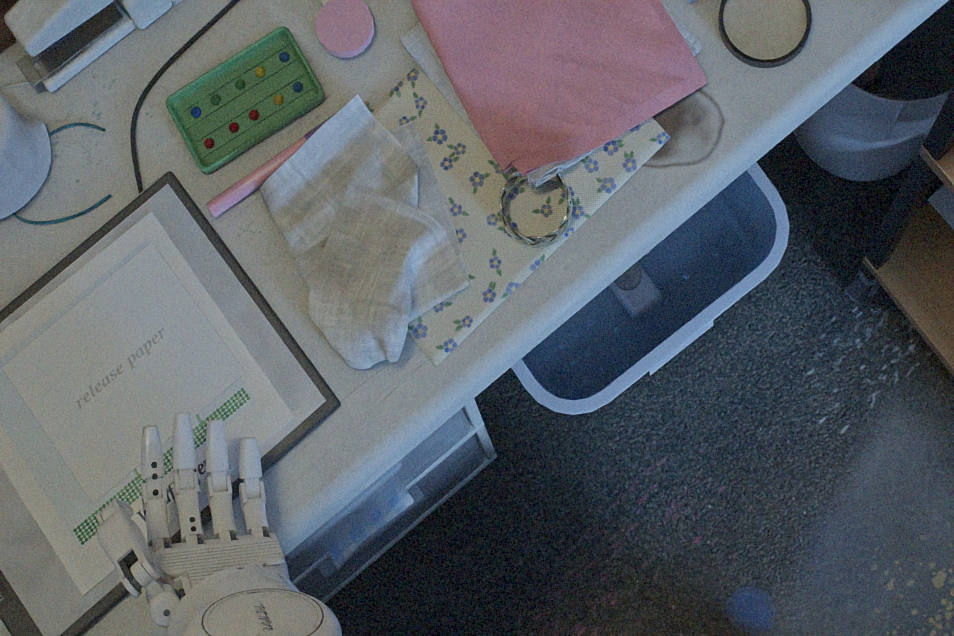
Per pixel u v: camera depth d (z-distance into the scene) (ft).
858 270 5.839
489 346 3.298
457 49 3.432
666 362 5.765
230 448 3.229
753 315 5.804
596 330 5.691
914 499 5.604
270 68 3.474
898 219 4.951
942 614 5.493
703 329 5.513
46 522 3.198
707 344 5.779
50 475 3.224
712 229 5.782
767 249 5.481
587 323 5.698
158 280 3.330
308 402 3.255
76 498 3.210
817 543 5.572
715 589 5.538
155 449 3.036
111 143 3.447
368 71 3.476
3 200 3.329
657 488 5.641
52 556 3.183
